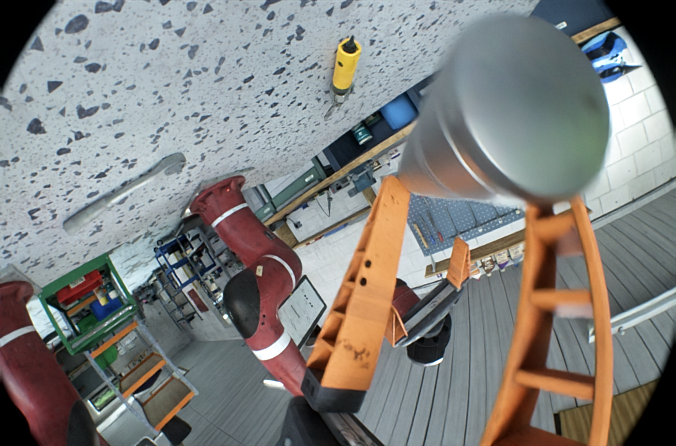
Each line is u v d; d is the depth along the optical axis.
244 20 0.186
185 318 5.072
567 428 0.495
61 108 0.118
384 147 1.178
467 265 0.237
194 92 0.251
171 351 6.175
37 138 0.115
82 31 0.080
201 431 2.140
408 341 0.273
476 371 1.110
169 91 0.218
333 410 0.082
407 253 2.178
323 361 0.104
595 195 1.164
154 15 0.117
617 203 1.066
